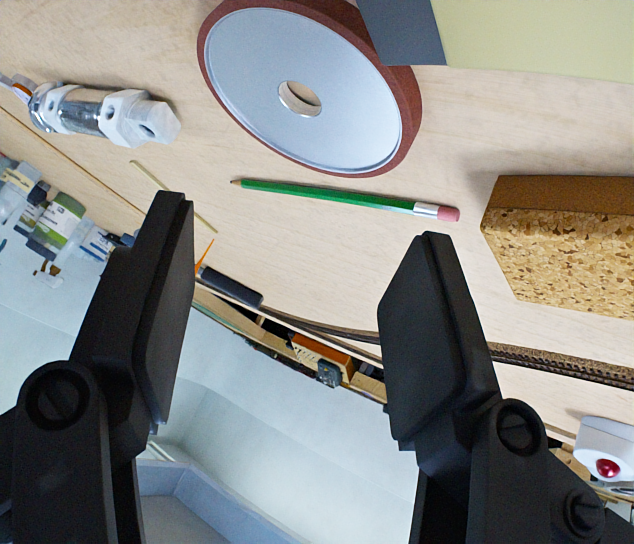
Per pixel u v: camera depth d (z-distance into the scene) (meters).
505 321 0.290
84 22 0.171
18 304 1.873
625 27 0.054
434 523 0.066
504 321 0.291
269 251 0.431
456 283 0.073
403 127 0.138
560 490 0.057
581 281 0.137
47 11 0.171
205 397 3.572
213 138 0.242
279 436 3.179
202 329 3.283
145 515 1.902
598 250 0.115
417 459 0.073
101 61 0.205
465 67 0.085
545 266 0.142
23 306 1.902
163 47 0.170
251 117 0.182
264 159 0.238
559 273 0.141
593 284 0.134
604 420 0.395
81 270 2.176
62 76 0.246
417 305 0.080
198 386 3.481
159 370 0.062
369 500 2.726
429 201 0.196
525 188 0.137
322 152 0.183
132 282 0.057
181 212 0.071
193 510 2.283
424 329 0.075
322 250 0.345
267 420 3.252
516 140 0.129
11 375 1.938
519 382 0.436
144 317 0.055
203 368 3.438
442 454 0.065
